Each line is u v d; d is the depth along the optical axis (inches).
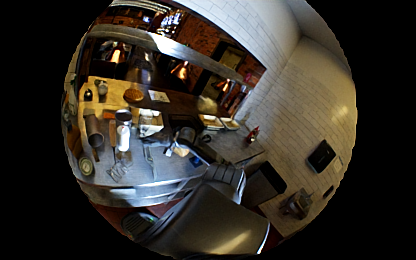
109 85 31.66
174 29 214.94
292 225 33.57
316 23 23.27
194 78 148.28
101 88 24.71
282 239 29.35
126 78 110.34
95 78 29.11
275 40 40.60
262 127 66.17
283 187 47.76
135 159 19.72
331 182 26.56
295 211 30.29
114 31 15.91
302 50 47.65
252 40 36.01
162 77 164.44
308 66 46.01
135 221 22.19
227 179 9.10
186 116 42.34
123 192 21.66
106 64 58.32
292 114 53.37
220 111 62.70
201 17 26.35
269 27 34.63
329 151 31.70
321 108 40.95
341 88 29.99
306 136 46.23
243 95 60.34
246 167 70.52
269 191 46.21
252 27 32.16
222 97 108.95
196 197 5.49
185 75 37.24
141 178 17.38
